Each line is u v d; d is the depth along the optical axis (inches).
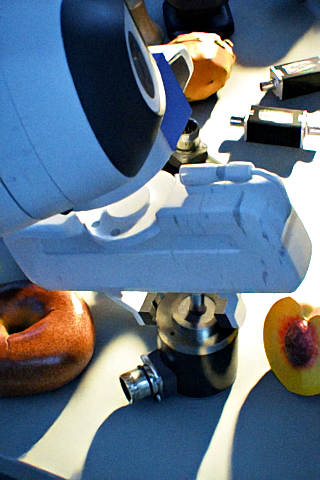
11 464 24.77
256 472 23.94
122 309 28.01
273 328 25.76
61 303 26.39
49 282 24.53
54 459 24.51
